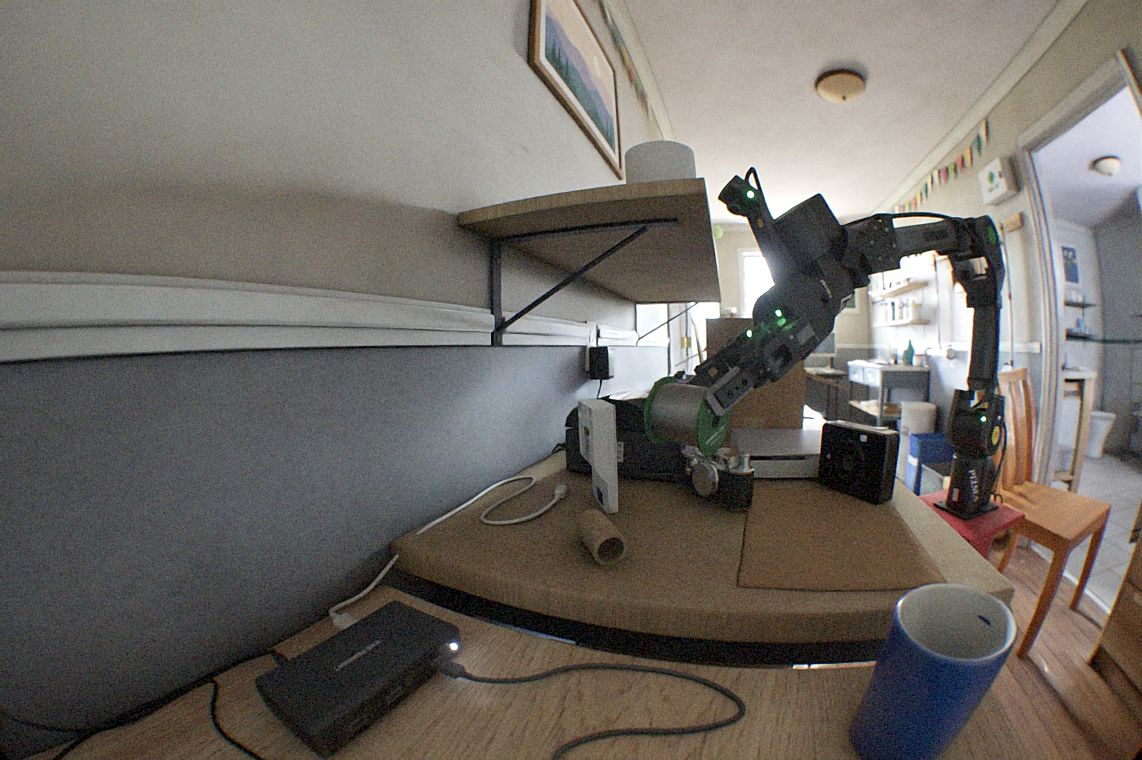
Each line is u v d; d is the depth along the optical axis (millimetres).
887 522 350
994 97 1008
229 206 216
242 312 228
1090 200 1277
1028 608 691
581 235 559
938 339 2200
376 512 370
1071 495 679
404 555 372
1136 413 1085
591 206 436
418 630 253
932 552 266
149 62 114
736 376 301
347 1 262
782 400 786
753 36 1328
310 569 285
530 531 425
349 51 287
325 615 290
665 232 536
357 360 355
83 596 94
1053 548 544
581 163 924
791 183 3020
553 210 448
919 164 2102
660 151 416
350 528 336
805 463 535
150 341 164
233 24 165
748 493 445
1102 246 1556
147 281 158
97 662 84
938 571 233
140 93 119
